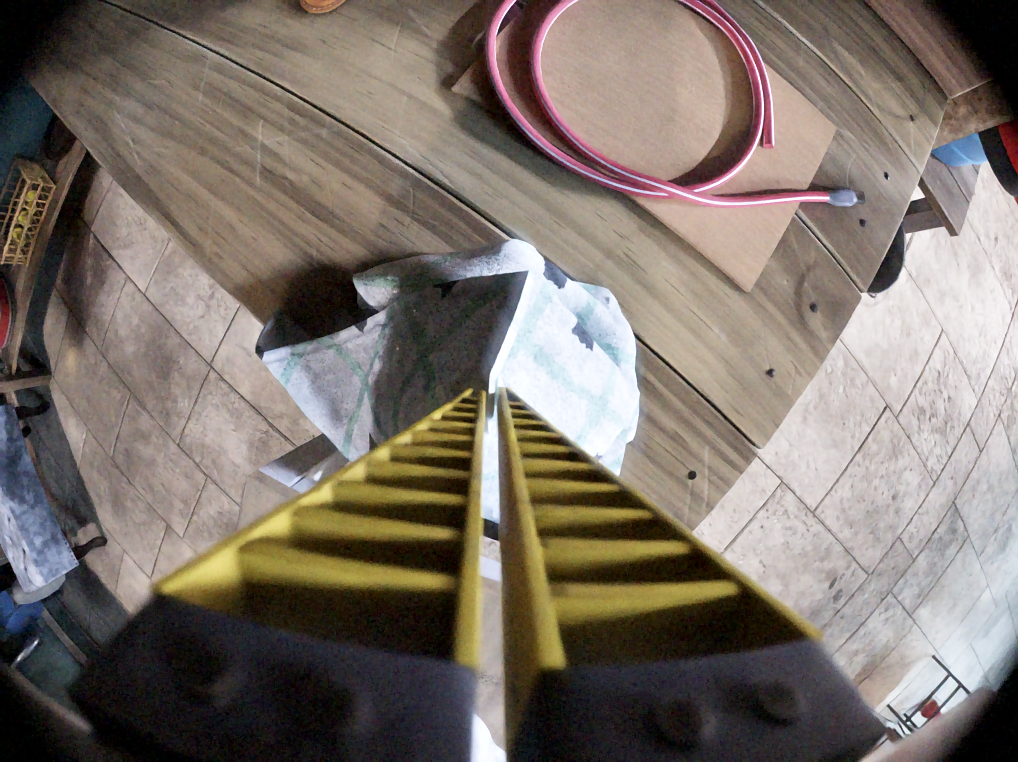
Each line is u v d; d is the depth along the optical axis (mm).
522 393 182
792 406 248
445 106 232
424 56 227
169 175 247
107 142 244
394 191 243
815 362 242
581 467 70
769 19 202
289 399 1169
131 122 240
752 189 224
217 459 1220
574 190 237
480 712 273
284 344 253
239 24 224
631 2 207
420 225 245
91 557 1378
